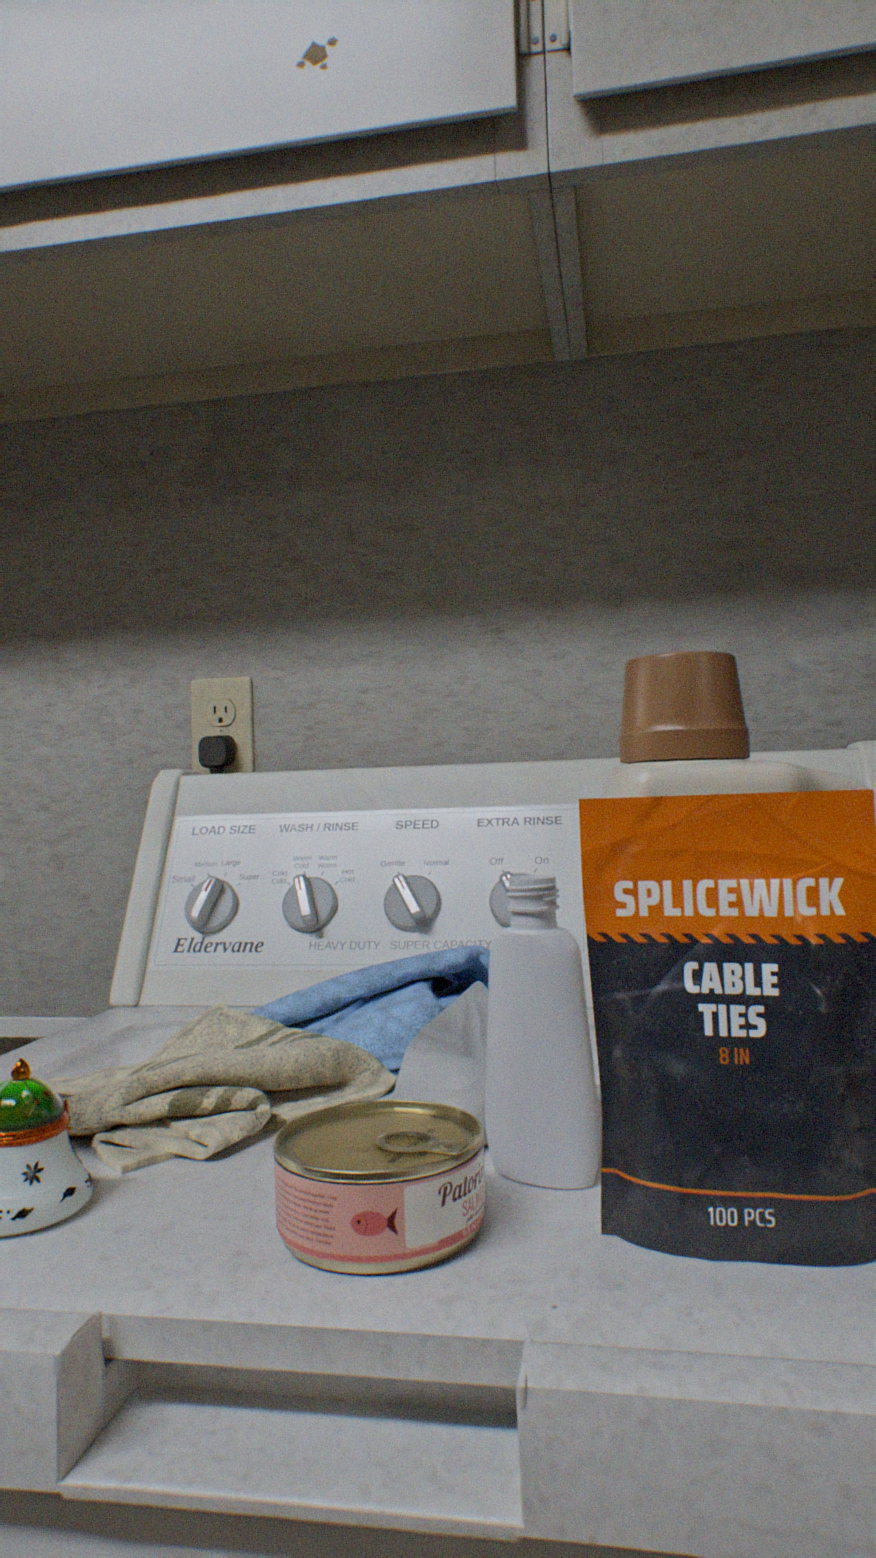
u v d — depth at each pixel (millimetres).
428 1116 419
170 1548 314
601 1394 285
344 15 703
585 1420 283
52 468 1097
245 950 861
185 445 1070
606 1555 290
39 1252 379
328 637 1033
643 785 447
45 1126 408
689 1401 281
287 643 1041
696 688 461
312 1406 343
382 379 1028
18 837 1089
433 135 710
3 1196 394
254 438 1056
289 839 903
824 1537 271
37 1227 395
